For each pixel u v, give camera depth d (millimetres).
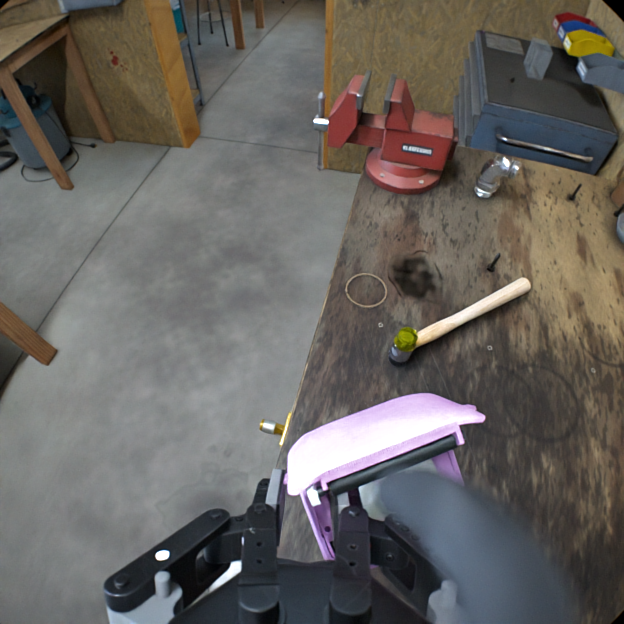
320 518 243
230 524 153
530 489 528
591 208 853
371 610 103
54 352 1671
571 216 837
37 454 1432
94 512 1321
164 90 2162
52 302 1837
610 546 475
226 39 3395
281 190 2256
